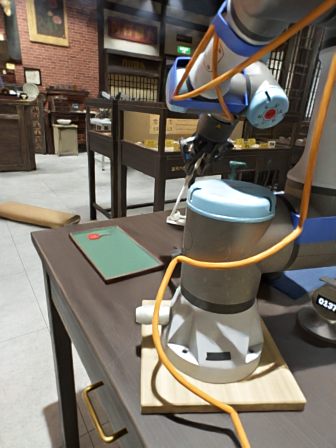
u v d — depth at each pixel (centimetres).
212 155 67.5
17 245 227.6
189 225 30.7
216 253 29.0
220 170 194.6
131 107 183.7
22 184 381.2
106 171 477.6
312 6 24.7
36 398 114.0
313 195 31.1
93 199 278.2
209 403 28.3
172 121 221.6
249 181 411.3
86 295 48.5
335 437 29.8
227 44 31.2
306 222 28.9
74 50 585.1
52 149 581.3
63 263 57.3
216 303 31.1
